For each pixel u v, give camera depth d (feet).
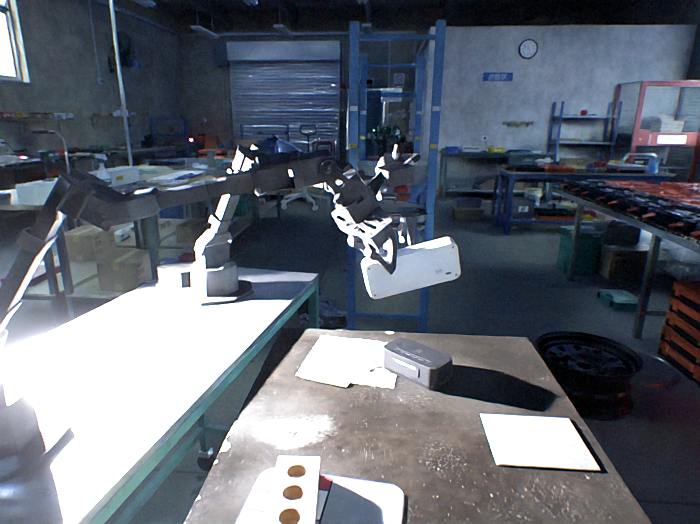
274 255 15.726
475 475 2.286
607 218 18.786
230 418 7.114
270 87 38.857
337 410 2.795
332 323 10.247
